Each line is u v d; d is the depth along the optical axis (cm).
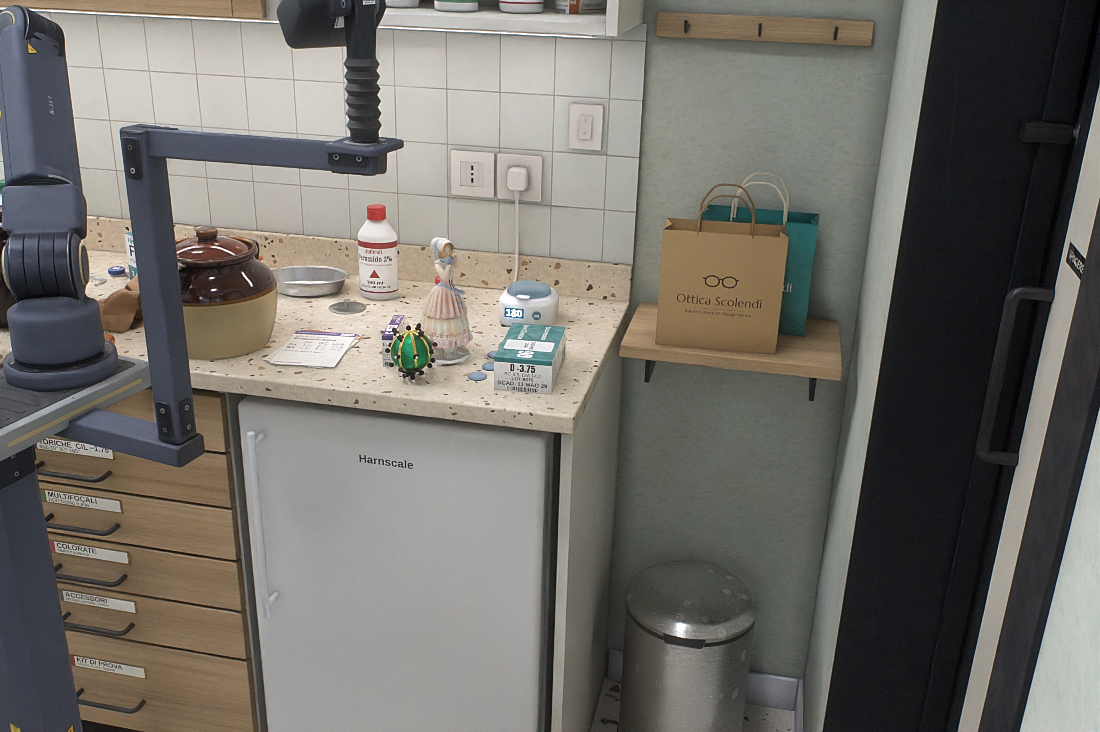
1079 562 51.0
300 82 199.2
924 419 143.1
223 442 170.5
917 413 143.0
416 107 196.0
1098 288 51.5
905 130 146.8
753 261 171.6
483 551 167.0
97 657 194.8
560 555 166.4
